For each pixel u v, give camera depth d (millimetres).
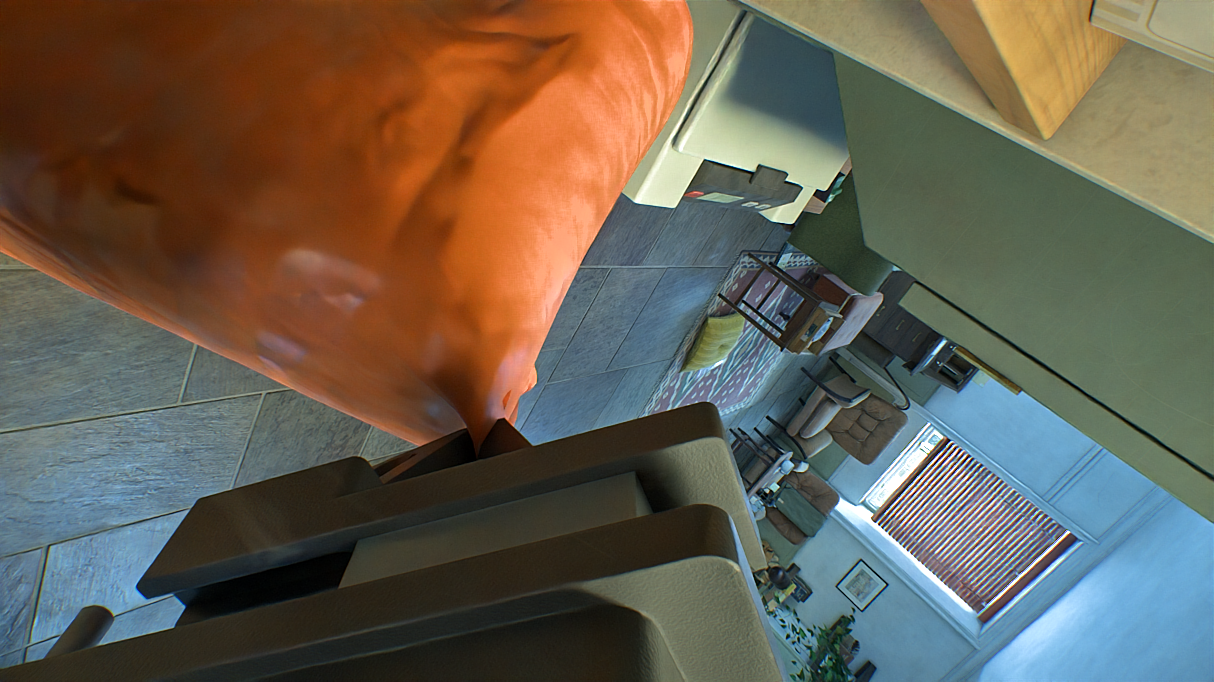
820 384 6003
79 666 85
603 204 189
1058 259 399
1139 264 377
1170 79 272
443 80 166
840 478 7045
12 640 1746
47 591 1724
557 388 2990
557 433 3297
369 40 168
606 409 3537
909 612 6365
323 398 169
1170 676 3226
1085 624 4640
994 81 221
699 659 76
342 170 150
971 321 430
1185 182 270
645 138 208
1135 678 3494
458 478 92
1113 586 4742
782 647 5924
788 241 3425
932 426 6627
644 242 2708
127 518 1754
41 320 1296
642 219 2586
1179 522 4618
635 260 2750
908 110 447
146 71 157
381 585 79
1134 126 279
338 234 145
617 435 88
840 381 6272
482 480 90
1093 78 279
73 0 164
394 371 146
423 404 151
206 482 1868
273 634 78
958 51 204
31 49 158
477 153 158
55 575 1709
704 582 70
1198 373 363
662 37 208
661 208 2632
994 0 146
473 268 145
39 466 1487
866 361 6505
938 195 437
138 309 180
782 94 690
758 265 3729
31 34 159
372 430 2247
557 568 73
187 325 168
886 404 6215
